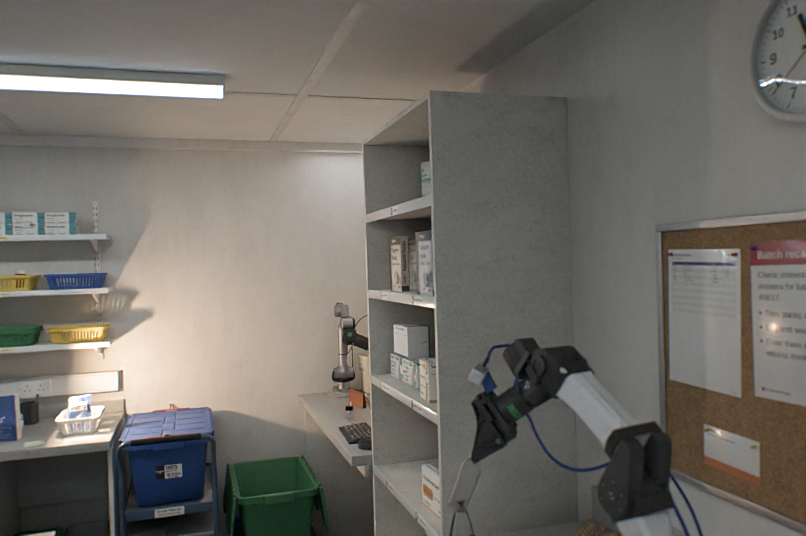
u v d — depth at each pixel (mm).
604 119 1763
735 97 1341
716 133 1392
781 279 1236
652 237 1596
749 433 1323
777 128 1248
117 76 2265
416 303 1975
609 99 1739
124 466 3386
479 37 2052
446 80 2530
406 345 2330
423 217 2457
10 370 3313
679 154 1499
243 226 3652
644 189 1618
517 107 1882
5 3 1684
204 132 3359
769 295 1263
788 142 1227
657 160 1570
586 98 1838
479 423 1249
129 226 3476
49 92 2526
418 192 2567
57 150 3371
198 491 3020
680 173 1498
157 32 1923
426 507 2077
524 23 1942
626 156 1680
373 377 2480
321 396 3675
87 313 3418
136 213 3486
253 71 2336
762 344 1283
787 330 1228
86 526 3202
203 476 3029
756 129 1294
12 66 2169
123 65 2222
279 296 3714
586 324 1877
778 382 1250
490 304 1861
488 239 1858
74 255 3398
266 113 2983
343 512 3812
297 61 2237
